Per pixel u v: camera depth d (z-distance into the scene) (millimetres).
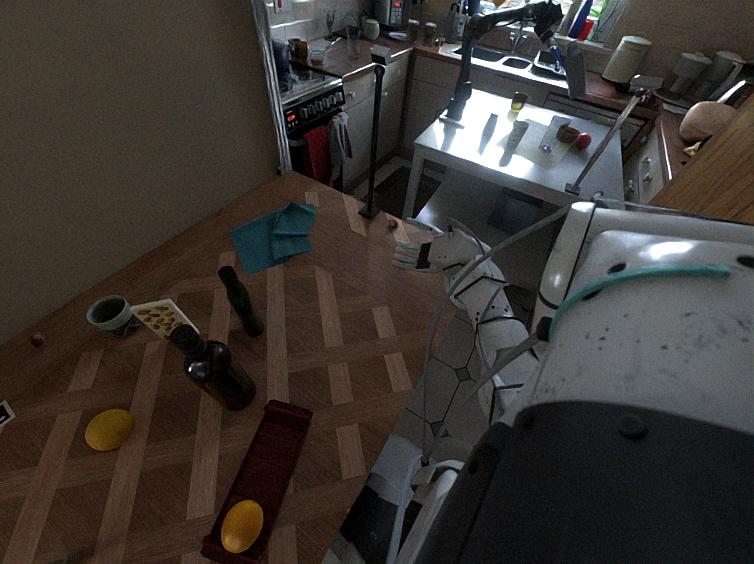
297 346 725
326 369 695
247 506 475
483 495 95
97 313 671
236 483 541
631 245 139
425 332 779
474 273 562
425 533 215
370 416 637
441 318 811
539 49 2193
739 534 51
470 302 554
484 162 1337
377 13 2307
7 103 515
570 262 191
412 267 814
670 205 643
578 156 1458
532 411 100
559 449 80
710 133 1321
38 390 612
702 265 101
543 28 1310
